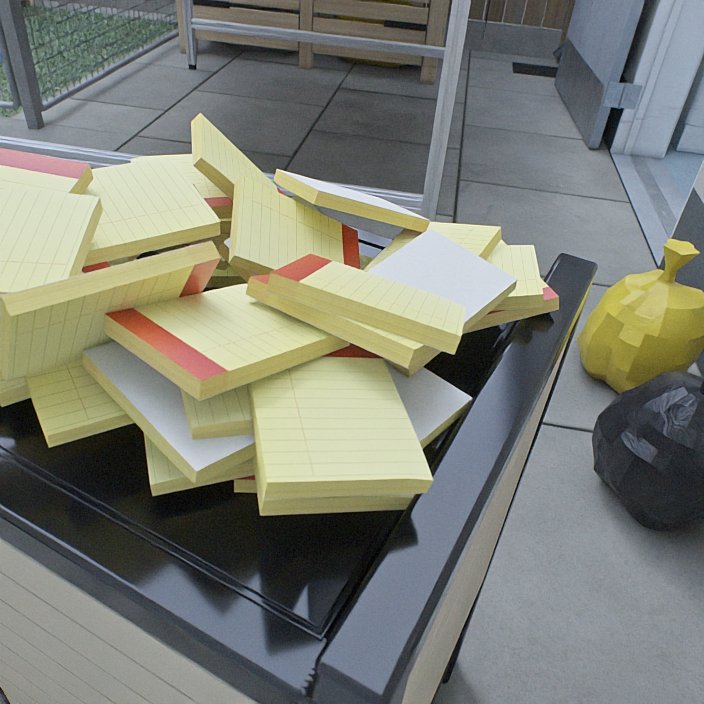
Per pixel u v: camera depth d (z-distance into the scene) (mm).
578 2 3002
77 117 2466
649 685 897
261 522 329
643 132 2517
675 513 1020
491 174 2316
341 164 2287
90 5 4006
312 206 500
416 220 490
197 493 340
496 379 382
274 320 339
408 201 1588
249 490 342
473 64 3538
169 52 3282
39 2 3965
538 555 1052
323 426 296
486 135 2639
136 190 399
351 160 2323
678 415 989
